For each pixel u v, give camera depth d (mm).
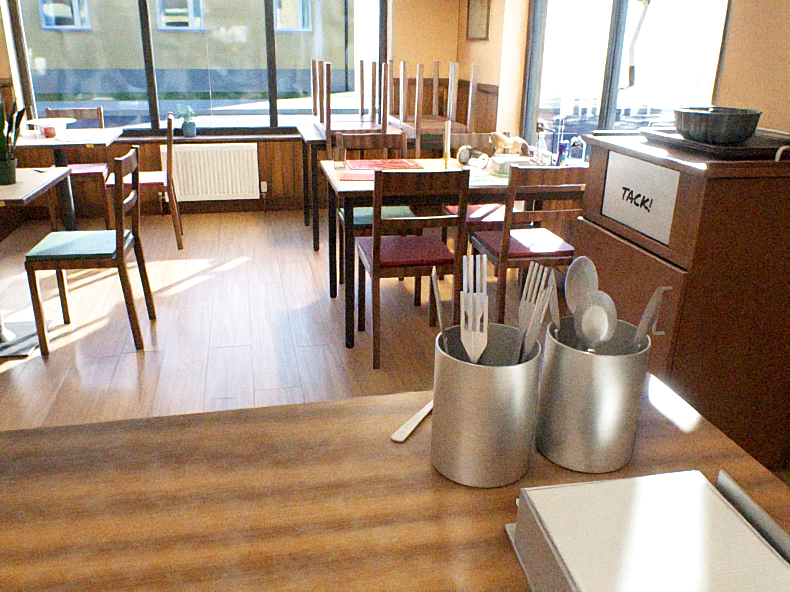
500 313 2930
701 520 513
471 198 2901
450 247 4568
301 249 4465
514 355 652
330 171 3129
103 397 2580
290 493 616
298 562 534
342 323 3305
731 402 2047
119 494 609
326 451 681
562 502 532
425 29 5224
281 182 5407
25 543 546
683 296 1863
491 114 4703
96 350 2969
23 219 5000
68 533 559
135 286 3747
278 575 520
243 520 580
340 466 657
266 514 588
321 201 5521
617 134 2312
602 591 444
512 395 594
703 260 1831
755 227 1830
